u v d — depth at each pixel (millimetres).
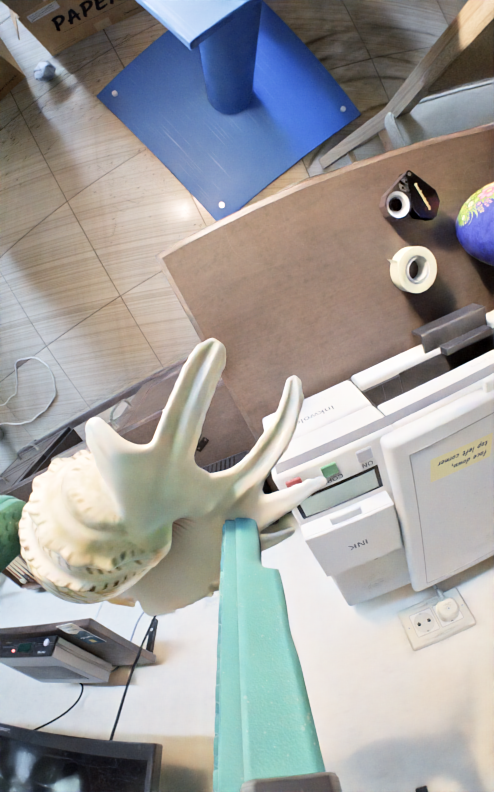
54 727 442
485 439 246
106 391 1152
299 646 474
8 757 246
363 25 600
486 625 354
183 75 665
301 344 355
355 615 481
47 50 546
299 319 341
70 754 249
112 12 508
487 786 180
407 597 463
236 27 375
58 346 1051
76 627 419
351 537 288
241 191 855
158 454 72
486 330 288
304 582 590
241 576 62
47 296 962
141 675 523
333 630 474
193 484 85
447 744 248
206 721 402
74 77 631
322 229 296
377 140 796
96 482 68
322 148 810
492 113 402
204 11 164
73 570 65
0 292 930
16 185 769
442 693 308
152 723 420
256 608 53
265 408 391
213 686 459
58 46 550
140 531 70
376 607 476
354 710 343
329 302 333
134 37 592
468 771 206
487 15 164
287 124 760
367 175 270
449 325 309
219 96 640
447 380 269
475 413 231
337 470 271
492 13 158
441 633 377
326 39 630
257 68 669
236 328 341
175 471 76
